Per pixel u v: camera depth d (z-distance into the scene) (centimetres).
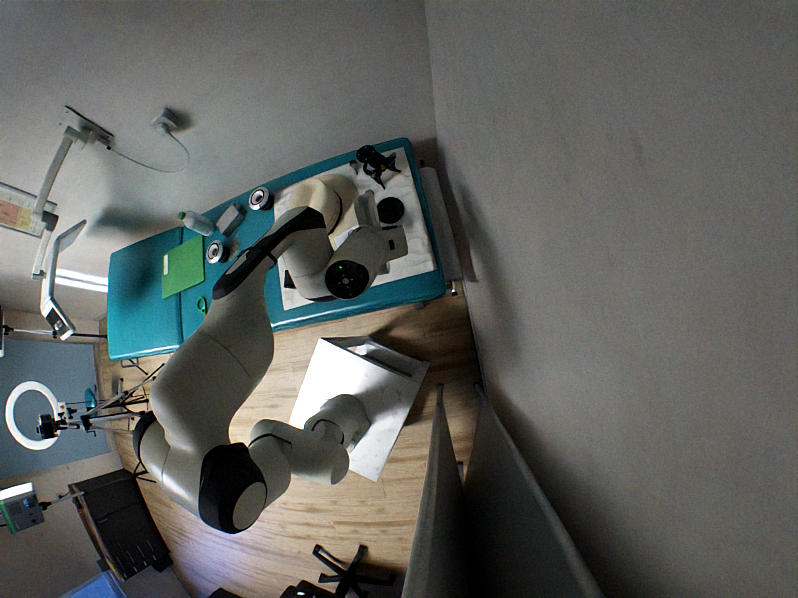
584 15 9.5
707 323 9.4
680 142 8.3
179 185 85.8
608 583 15.1
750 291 6.0
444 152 96.1
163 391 19.4
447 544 40.0
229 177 95.3
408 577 20.8
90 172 48.3
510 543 38.4
